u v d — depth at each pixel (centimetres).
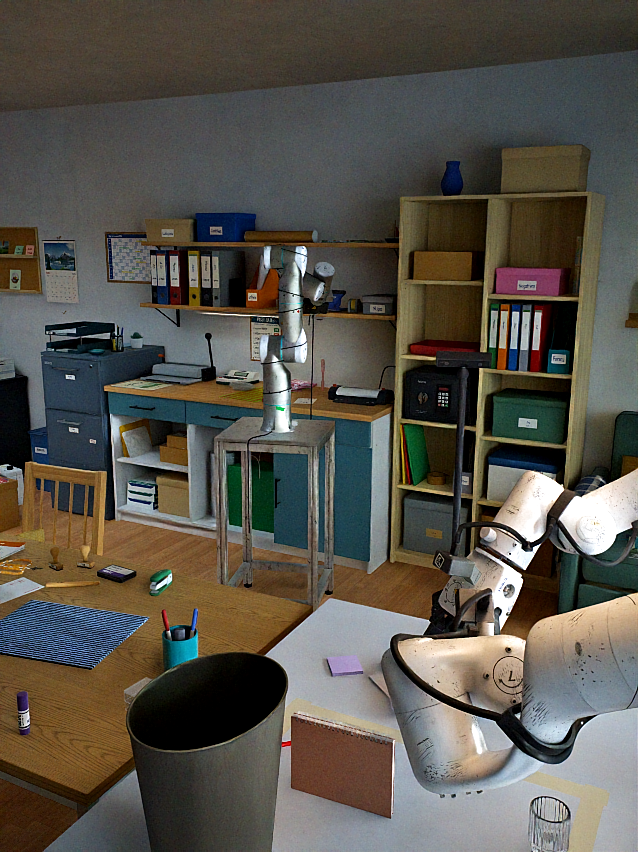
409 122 424.7
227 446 345.3
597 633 64.3
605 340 400.1
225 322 503.9
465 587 116.4
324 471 419.3
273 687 124.6
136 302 533.9
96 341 521.3
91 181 531.4
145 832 130.8
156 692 120.0
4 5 305.9
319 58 384.1
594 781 143.9
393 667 77.2
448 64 396.3
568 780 144.0
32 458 606.3
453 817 134.5
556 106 389.9
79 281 553.5
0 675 181.8
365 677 176.7
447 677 76.0
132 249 525.8
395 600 390.0
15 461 593.3
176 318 521.1
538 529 114.7
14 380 584.2
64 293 559.0
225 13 311.0
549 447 385.9
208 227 468.5
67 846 128.0
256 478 452.4
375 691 171.3
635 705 64.1
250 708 127.6
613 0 295.0
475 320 425.8
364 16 313.7
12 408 585.5
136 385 477.2
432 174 424.3
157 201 510.0
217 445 345.9
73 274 551.7
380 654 186.6
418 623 201.8
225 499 353.4
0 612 212.3
